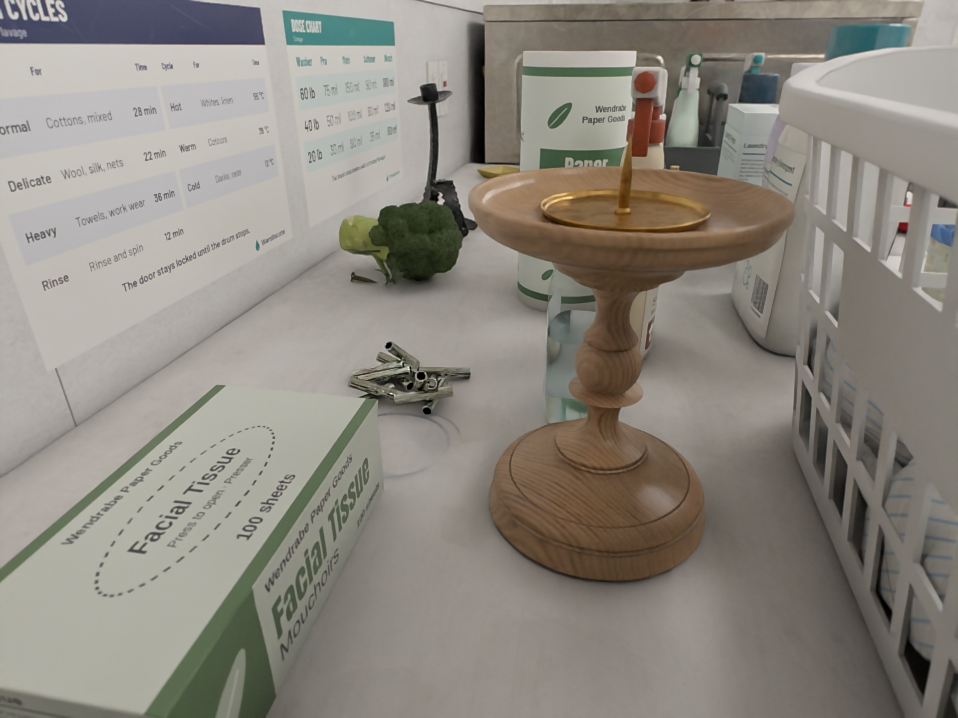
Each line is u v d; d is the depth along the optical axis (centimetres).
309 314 74.1
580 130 64.7
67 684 22.9
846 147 27.0
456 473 46.4
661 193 37.0
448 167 154.1
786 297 61.2
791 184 58.3
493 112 164.9
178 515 31.1
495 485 41.7
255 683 28.0
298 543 31.3
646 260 27.0
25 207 46.0
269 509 31.5
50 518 42.0
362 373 58.6
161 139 58.7
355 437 37.9
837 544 38.1
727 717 29.5
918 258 25.2
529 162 69.0
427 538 40.3
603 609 35.2
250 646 27.3
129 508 31.6
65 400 51.1
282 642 30.3
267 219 77.5
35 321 47.7
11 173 44.7
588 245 27.0
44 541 29.5
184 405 55.3
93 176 51.6
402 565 38.2
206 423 38.7
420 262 79.0
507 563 38.3
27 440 48.0
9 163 44.5
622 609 35.2
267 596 28.5
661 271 28.3
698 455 48.5
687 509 38.4
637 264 27.2
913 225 25.2
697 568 38.0
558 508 37.9
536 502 38.6
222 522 30.6
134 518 30.9
